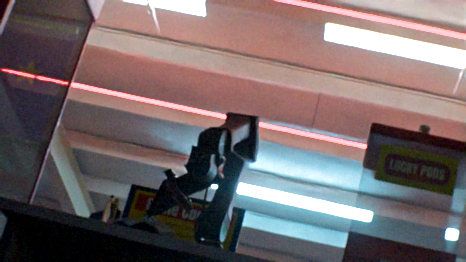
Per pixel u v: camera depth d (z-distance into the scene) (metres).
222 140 2.459
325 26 9.145
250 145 2.673
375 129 2.490
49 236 2.437
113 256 2.454
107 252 2.431
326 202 12.957
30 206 2.308
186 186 2.440
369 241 2.378
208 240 2.763
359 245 2.375
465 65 8.776
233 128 2.544
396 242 2.373
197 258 2.257
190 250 2.246
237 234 2.766
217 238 2.550
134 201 2.820
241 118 2.646
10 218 2.344
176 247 2.250
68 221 2.289
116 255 2.435
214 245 2.548
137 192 2.831
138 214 2.804
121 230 2.274
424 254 2.357
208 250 2.244
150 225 2.386
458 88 9.294
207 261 2.259
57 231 2.367
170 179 2.431
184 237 2.770
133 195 2.828
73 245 2.458
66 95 2.992
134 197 2.825
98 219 2.522
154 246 2.259
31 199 2.866
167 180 2.483
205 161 2.379
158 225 2.427
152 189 2.832
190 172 2.371
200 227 2.554
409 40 9.066
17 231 2.358
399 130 2.485
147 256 2.362
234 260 2.231
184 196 2.443
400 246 2.369
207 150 2.408
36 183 2.883
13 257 2.366
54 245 2.514
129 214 2.805
